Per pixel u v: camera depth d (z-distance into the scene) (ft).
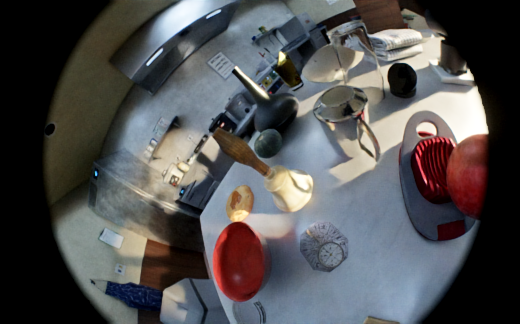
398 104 0.393
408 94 0.326
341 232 0.383
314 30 5.221
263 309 0.334
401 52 0.346
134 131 3.853
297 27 5.027
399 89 0.348
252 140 1.397
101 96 1.516
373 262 0.233
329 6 3.694
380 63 0.575
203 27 3.191
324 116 0.387
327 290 0.271
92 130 1.716
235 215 0.788
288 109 0.855
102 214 1.850
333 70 0.683
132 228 2.779
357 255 0.289
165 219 3.646
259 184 0.895
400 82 0.324
